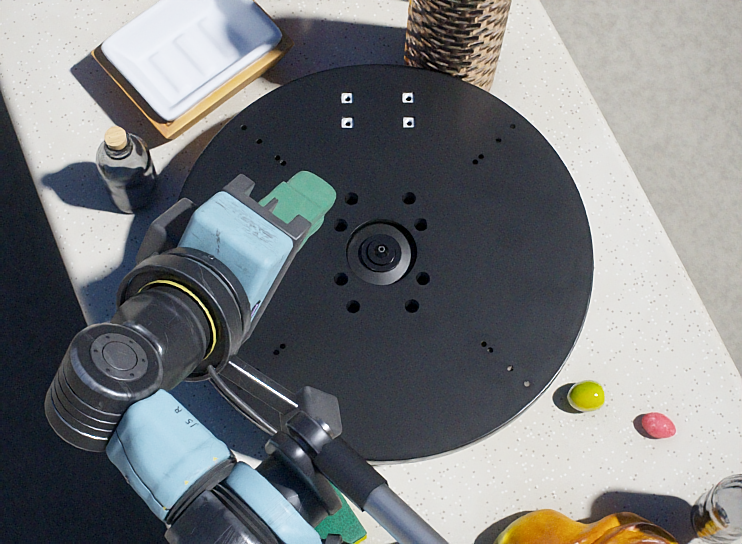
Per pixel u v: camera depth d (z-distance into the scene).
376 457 0.922
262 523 0.625
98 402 0.642
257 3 1.069
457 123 1.005
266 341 0.947
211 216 0.717
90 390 0.639
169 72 1.059
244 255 0.714
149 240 0.749
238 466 0.643
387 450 0.924
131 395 0.644
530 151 0.999
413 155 0.995
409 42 1.023
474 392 0.939
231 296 0.708
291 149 0.995
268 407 0.932
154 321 0.682
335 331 0.951
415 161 0.994
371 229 0.982
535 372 0.944
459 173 0.992
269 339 0.948
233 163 0.990
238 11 1.065
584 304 0.961
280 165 0.990
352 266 0.973
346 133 1.000
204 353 0.708
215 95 1.041
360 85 1.013
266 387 0.724
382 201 0.983
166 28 1.066
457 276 0.966
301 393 0.730
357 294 0.960
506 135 1.002
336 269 0.965
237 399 0.714
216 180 0.985
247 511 0.625
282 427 0.732
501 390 0.940
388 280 0.970
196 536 0.622
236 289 0.718
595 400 0.986
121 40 1.045
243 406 0.714
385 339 0.950
